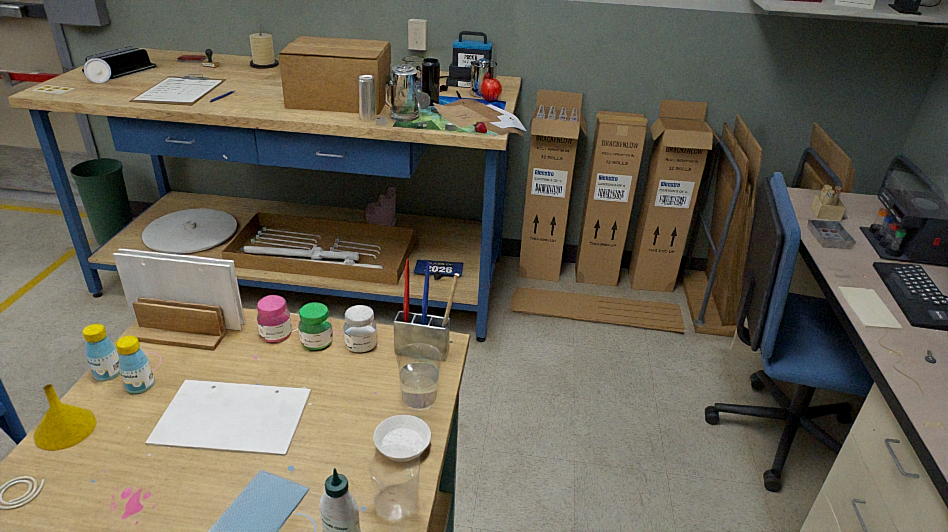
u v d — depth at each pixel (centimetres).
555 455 217.0
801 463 218.3
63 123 334.8
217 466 101.5
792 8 223.6
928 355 151.7
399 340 124.1
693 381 251.1
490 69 244.9
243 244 284.3
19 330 259.8
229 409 111.2
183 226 291.1
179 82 250.1
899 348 153.8
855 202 222.1
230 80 256.0
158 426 107.3
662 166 270.5
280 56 221.0
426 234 299.4
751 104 270.7
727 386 249.5
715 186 291.7
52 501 94.7
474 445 219.2
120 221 313.0
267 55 270.9
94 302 277.7
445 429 110.1
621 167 274.0
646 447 221.6
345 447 105.9
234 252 277.1
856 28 250.3
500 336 269.8
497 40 270.3
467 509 197.5
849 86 261.9
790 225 172.2
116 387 115.2
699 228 303.6
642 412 235.7
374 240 292.0
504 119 229.6
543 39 267.7
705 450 221.5
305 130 221.8
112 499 95.5
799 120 271.6
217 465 101.7
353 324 122.8
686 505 202.0
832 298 173.1
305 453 104.5
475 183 306.3
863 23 249.1
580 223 310.2
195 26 283.6
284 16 276.4
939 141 247.0
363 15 271.9
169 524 92.4
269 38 268.8
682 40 261.0
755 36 256.6
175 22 283.8
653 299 297.6
